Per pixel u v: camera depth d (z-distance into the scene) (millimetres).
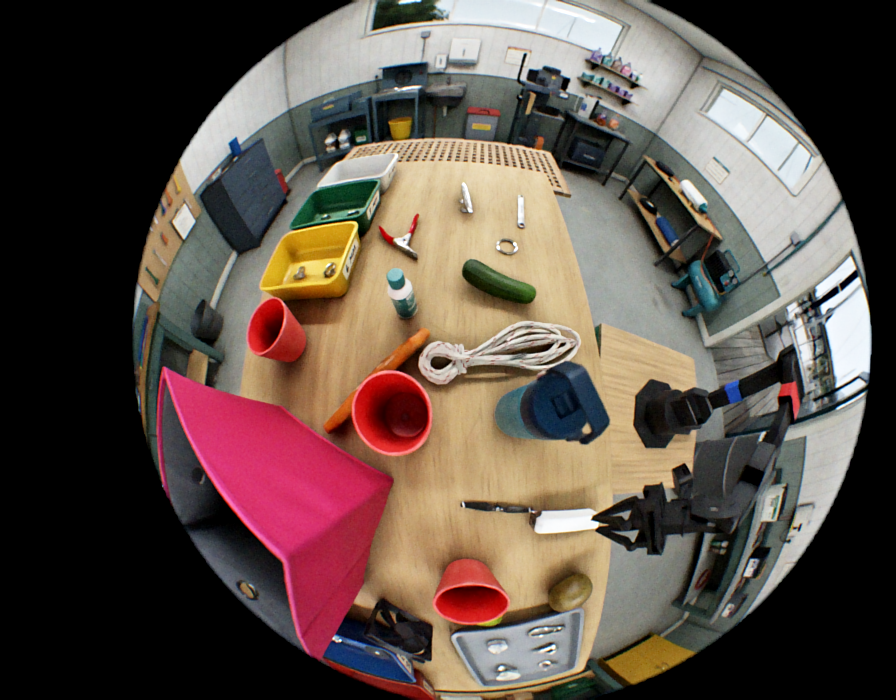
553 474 344
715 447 971
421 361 350
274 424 196
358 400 249
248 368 278
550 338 405
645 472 483
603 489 345
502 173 624
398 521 267
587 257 1763
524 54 914
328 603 61
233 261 1070
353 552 145
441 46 824
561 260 516
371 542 230
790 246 607
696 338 1762
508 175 625
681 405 445
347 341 356
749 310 1194
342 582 108
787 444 601
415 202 506
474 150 914
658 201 2160
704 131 1018
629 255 1925
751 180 778
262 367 291
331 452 252
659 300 1795
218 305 922
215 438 67
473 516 296
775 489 470
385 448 240
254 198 895
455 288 434
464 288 438
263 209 1084
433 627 168
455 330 404
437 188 541
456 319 412
